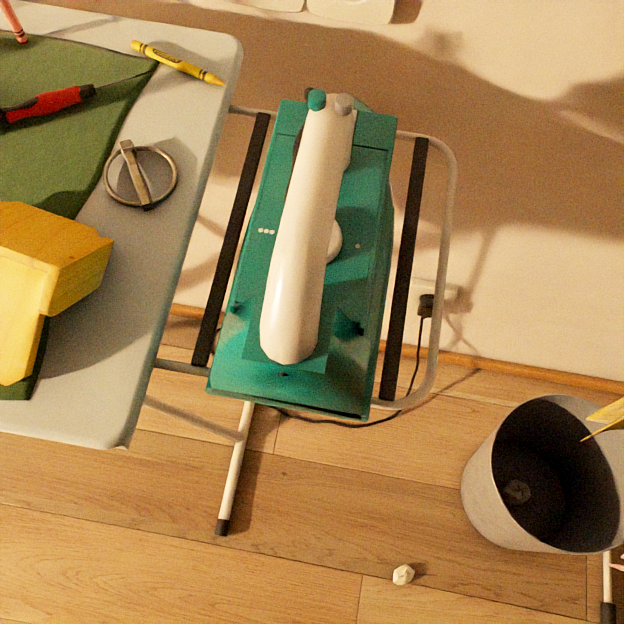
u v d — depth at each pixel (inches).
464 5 22.94
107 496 49.78
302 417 52.38
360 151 17.34
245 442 50.75
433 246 38.35
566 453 48.00
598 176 29.96
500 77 25.62
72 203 19.52
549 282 39.74
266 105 29.65
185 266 47.42
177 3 25.23
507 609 46.97
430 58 25.38
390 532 48.94
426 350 53.06
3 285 16.53
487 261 38.80
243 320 14.93
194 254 45.30
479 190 32.55
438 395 53.22
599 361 49.38
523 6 22.57
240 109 21.85
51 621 46.39
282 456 51.11
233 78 21.70
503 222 34.74
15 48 21.90
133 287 18.47
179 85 21.40
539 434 48.45
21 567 47.76
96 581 47.42
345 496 49.94
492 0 22.57
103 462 50.79
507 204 33.20
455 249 38.21
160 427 51.92
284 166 17.12
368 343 16.21
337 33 25.10
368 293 15.68
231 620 46.48
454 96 26.99
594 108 26.23
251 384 15.81
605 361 49.17
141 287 18.47
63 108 20.95
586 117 26.75
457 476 50.65
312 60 26.61
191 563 47.94
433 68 25.82
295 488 50.14
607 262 36.50
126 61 21.74
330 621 46.52
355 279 15.82
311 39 25.61
